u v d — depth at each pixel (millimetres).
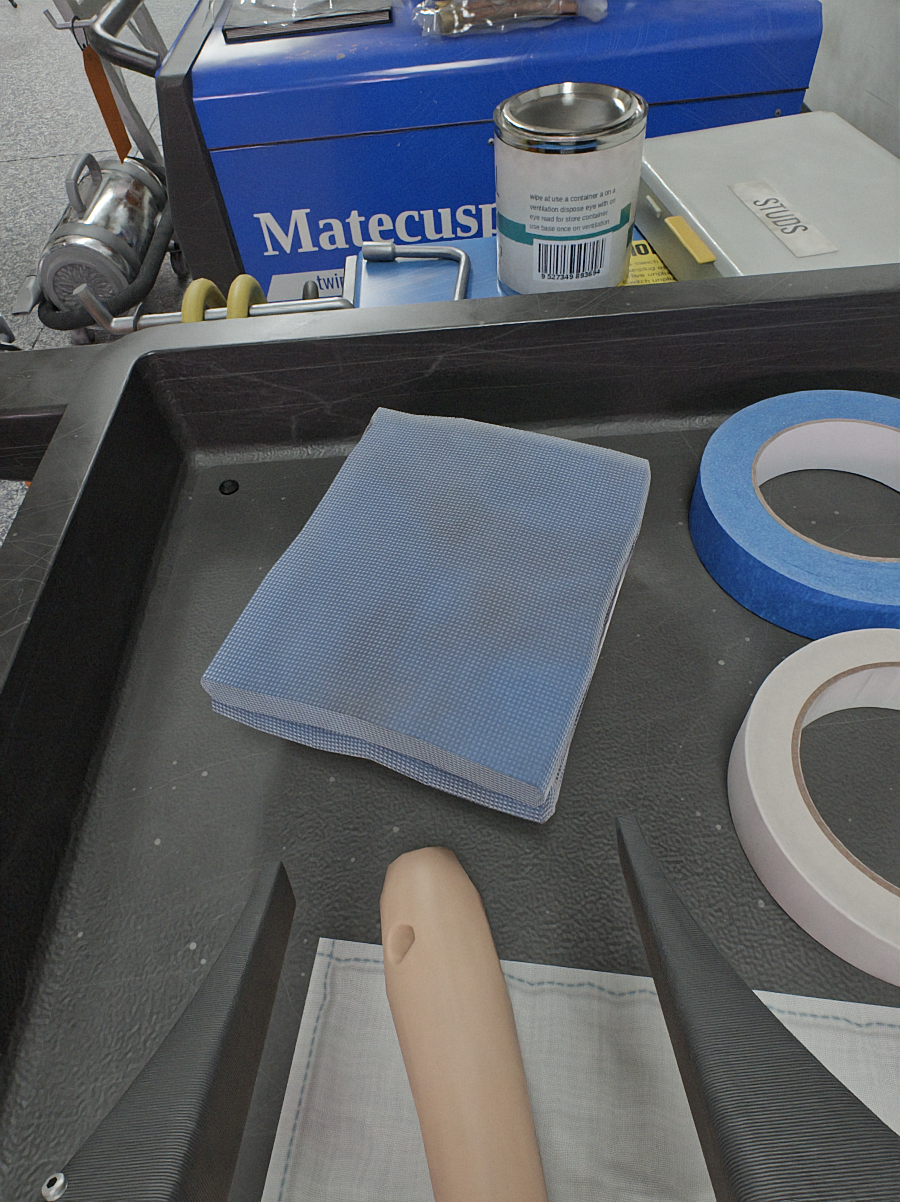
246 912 130
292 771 260
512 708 213
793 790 215
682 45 848
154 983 221
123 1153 93
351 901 231
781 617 276
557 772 217
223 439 362
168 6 3569
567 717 211
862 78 1781
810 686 236
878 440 310
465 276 619
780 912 219
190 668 290
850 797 239
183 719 276
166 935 229
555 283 576
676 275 599
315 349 327
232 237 993
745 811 223
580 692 218
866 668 238
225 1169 101
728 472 296
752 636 279
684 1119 190
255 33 918
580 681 218
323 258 1024
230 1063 107
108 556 286
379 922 226
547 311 321
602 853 234
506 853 236
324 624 237
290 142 911
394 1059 203
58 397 313
